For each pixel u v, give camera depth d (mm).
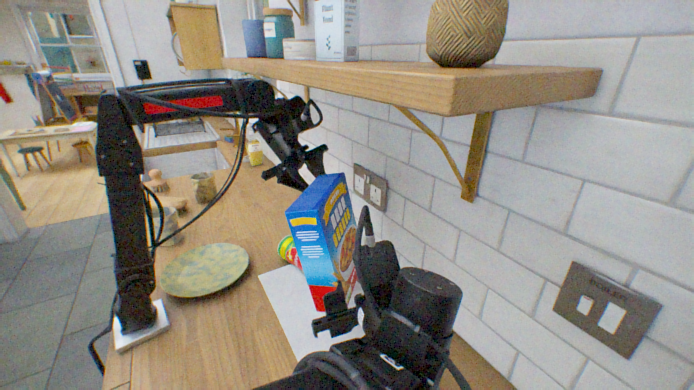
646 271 323
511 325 486
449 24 272
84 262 2222
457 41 273
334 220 514
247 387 509
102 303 1860
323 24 516
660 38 276
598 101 325
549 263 410
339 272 514
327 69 355
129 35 2361
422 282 275
